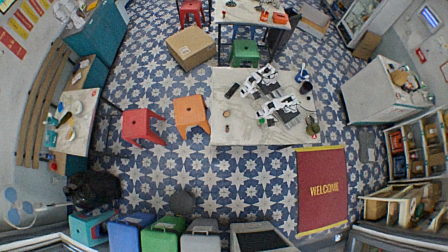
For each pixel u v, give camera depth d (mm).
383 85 1140
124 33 2144
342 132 1781
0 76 413
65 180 1322
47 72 1054
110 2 1573
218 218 1455
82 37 1306
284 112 1008
